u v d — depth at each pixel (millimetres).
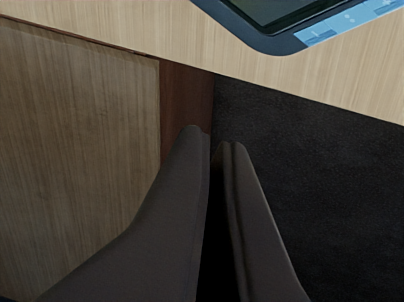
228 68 452
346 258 2582
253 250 102
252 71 448
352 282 2687
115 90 1452
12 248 2083
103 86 1453
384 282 2630
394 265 2535
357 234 2460
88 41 1395
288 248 2633
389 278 2603
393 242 2439
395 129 2048
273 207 2475
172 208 102
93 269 87
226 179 114
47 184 1778
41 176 1759
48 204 1847
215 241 108
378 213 2346
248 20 365
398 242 2431
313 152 2214
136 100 1457
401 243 2431
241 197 111
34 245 2032
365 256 2542
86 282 85
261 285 97
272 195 2427
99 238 1903
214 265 106
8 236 2035
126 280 88
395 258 2503
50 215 1885
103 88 1457
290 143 2212
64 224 1899
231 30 373
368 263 2569
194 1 366
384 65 416
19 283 2246
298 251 2630
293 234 2560
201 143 119
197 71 1850
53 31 1401
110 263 89
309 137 2169
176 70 1644
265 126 2186
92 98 1490
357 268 2610
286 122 2148
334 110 2058
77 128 1578
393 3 334
